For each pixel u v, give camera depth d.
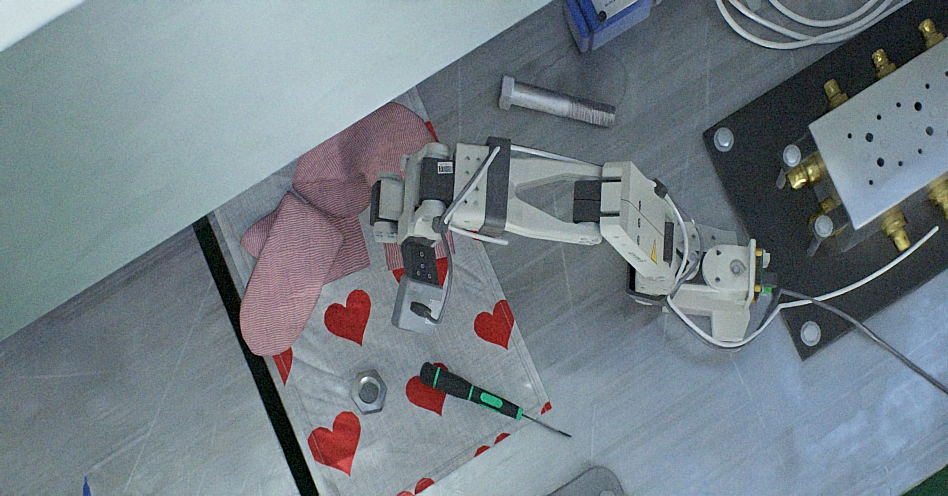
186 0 0.610
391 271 2.197
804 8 2.247
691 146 2.221
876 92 2.141
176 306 2.191
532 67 2.235
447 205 1.963
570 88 2.231
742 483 2.163
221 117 0.697
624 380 2.180
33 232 0.691
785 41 2.241
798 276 2.186
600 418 2.173
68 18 0.570
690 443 2.169
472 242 2.202
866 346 2.187
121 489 2.159
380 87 0.756
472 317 2.189
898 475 2.165
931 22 2.195
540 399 2.175
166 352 2.183
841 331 2.177
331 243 2.183
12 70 0.577
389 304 2.191
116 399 2.174
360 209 2.203
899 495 2.162
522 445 2.168
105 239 0.731
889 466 2.166
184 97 0.667
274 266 2.183
